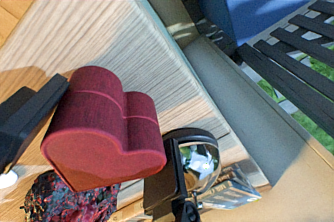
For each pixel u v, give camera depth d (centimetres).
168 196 8.3
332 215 33.8
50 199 14.7
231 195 24.8
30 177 16.5
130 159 8.2
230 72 70.7
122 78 10.5
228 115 60.5
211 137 15.7
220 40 106.7
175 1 86.0
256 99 57.1
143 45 9.2
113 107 7.9
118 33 8.5
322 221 34.2
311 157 40.4
